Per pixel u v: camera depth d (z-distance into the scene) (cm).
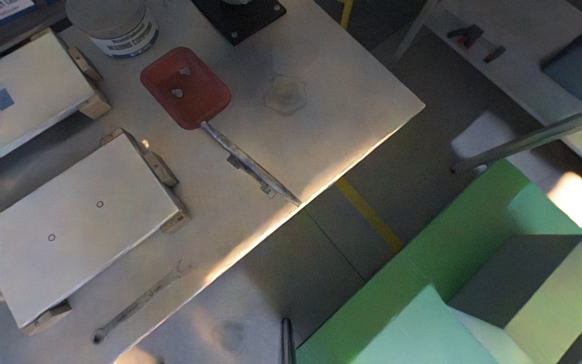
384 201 112.8
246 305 101.4
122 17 38.2
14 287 31.4
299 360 76.3
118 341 33.0
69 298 34.3
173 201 34.6
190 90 42.3
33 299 31.1
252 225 37.0
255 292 102.7
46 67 39.8
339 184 114.7
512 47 104.9
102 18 38.1
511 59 103.3
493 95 127.4
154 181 35.1
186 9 47.3
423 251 84.9
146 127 41.0
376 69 44.2
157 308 34.0
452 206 88.9
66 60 40.2
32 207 34.0
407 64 131.9
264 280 103.9
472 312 70.2
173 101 41.8
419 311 80.1
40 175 38.7
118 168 35.6
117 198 34.4
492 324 62.5
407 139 120.8
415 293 81.4
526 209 88.8
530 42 105.6
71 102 38.2
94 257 32.4
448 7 110.2
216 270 35.3
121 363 95.8
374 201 112.8
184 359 96.3
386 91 43.0
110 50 41.9
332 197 113.1
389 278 82.6
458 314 76.7
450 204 89.1
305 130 41.0
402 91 43.0
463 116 124.2
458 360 76.6
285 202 37.9
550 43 105.6
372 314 79.8
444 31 106.8
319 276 104.4
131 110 41.7
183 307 101.0
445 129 122.3
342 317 79.5
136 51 43.1
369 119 41.6
